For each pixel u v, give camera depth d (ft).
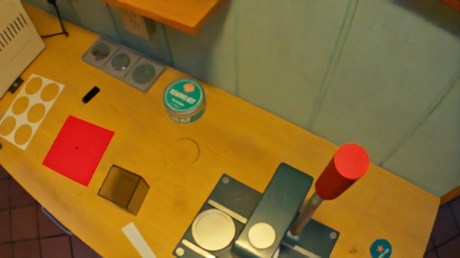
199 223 2.205
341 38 1.743
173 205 2.388
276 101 2.585
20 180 2.482
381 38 1.551
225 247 2.097
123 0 1.748
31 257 4.724
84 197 2.418
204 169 2.522
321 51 1.885
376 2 1.396
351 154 0.821
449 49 1.330
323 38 1.792
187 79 2.705
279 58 2.149
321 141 2.610
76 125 2.720
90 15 3.044
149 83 2.910
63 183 2.474
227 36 2.249
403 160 2.256
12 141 2.667
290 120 2.699
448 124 1.706
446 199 2.273
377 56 1.663
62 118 2.776
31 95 2.915
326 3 1.578
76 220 2.325
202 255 2.163
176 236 2.274
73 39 3.259
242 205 2.333
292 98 2.436
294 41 1.943
